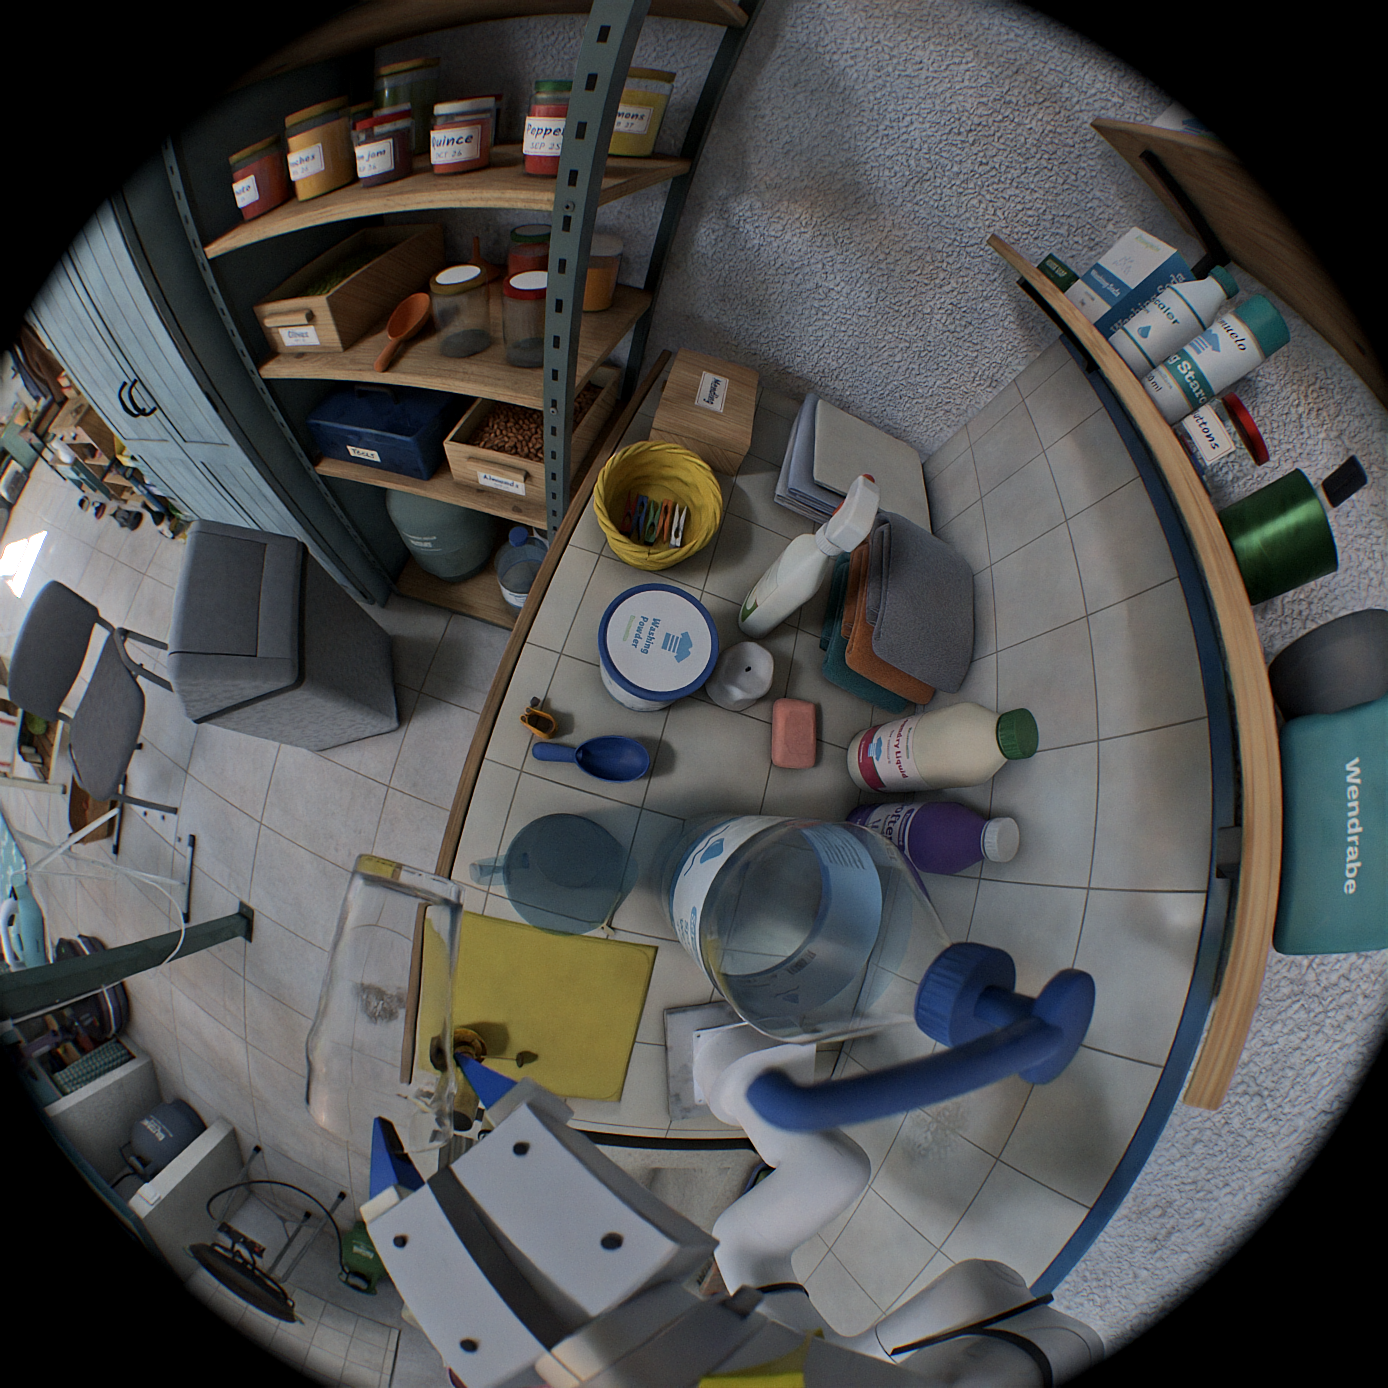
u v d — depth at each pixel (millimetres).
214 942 678
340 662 852
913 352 575
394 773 1196
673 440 598
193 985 695
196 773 924
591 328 517
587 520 576
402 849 1154
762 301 572
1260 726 76
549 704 513
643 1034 452
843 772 599
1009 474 525
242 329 267
